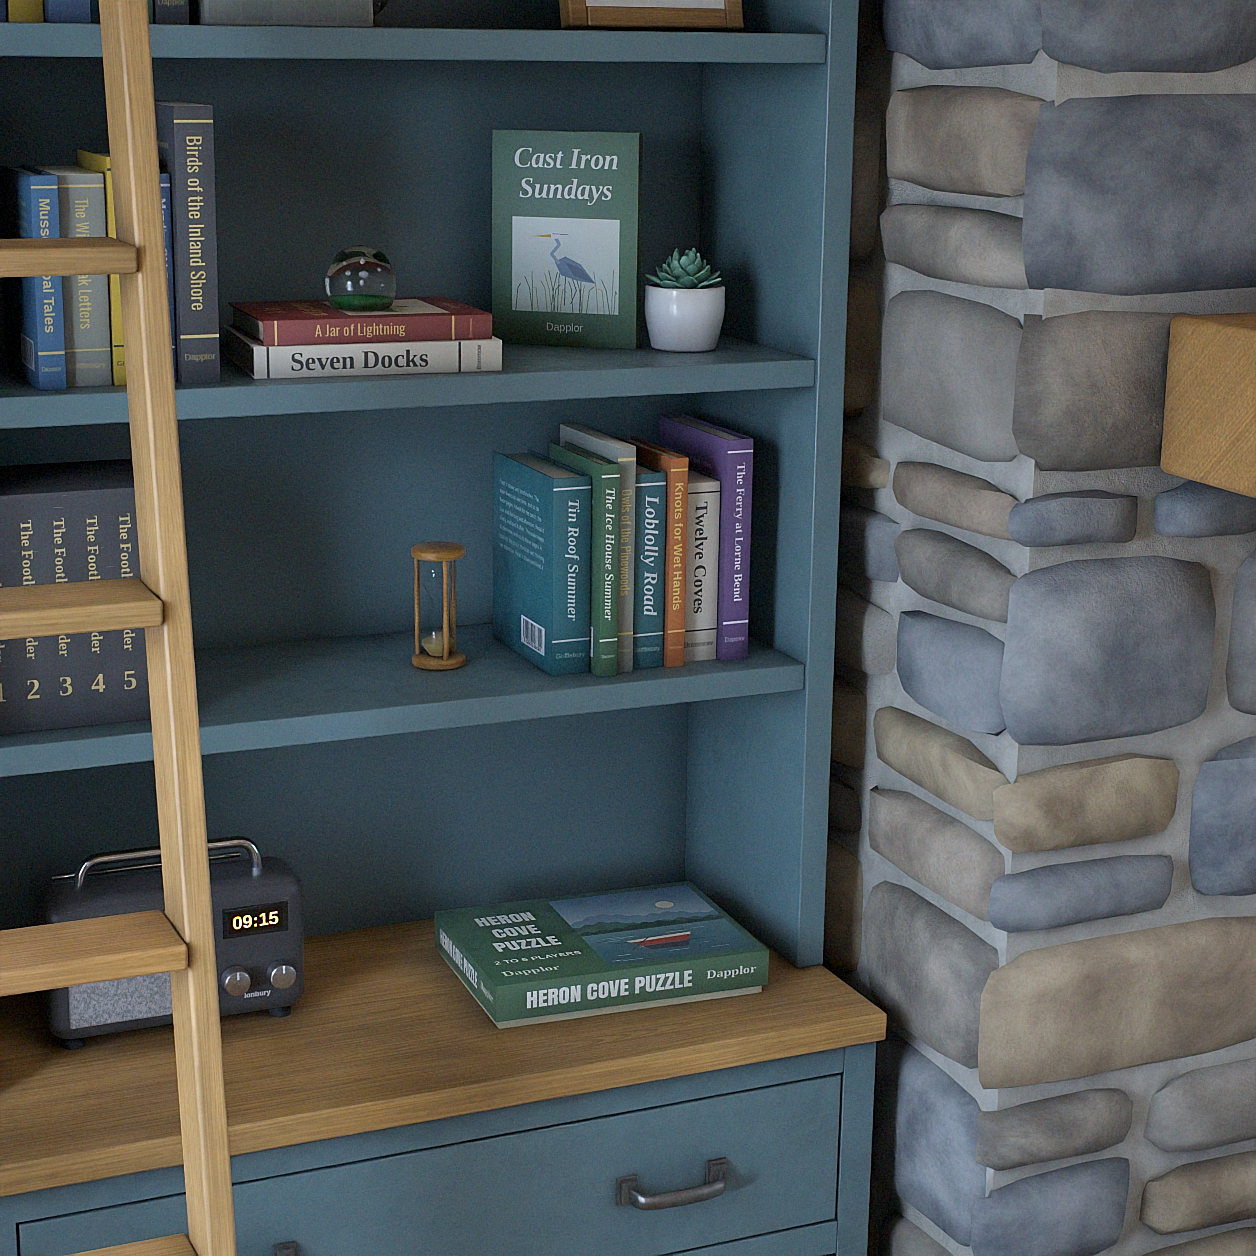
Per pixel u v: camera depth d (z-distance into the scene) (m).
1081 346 2.197
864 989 2.621
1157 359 2.231
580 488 2.377
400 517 2.554
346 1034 2.371
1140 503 2.284
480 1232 2.326
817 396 2.401
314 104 2.413
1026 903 2.318
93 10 2.081
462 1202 2.310
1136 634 2.284
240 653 2.483
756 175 2.481
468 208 2.505
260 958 2.370
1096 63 2.140
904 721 2.464
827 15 2.314
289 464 2.490
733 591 2.465
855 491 2.543
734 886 2.680
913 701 2.468
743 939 2.502
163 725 1.912
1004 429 2.244
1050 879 2.327
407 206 2.478
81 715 2.213
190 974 1.907
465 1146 2.297
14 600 1.863
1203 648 2.336
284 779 2.570
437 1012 2.427
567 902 2.601
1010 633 2.256
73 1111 2.195
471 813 2.671
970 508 2.288
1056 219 2.160
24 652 2.177
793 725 2.511
